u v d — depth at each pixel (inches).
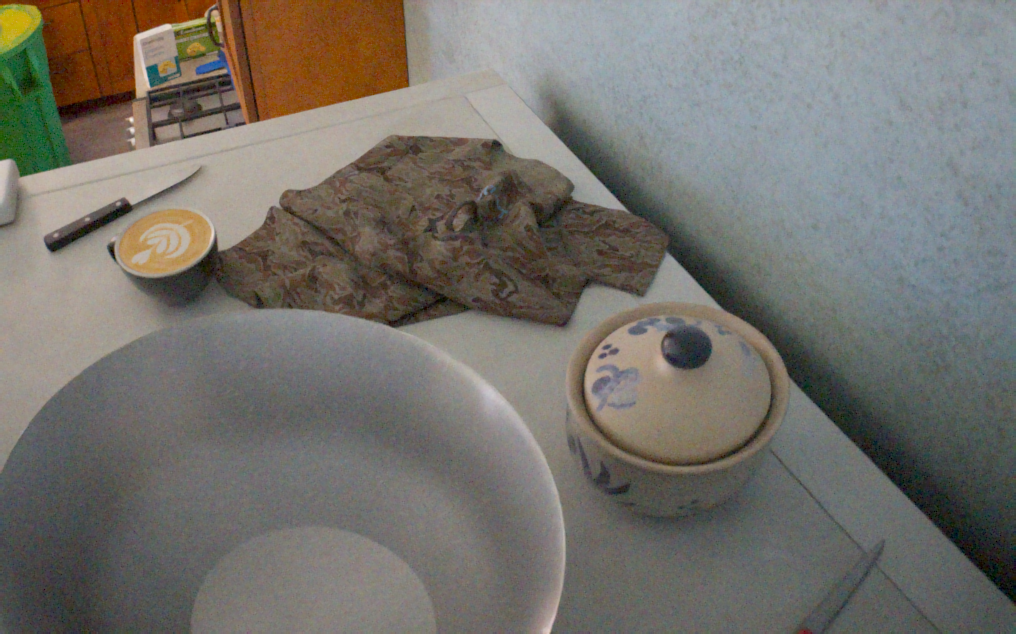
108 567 14.12
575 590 16.62
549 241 28.46
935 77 18.35
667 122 30.43
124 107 166.55
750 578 16.61
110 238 27.70
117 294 25.08
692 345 17.71
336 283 25.48
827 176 22.80
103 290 25.18
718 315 20.79
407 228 28.54
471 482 16.72
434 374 16.93
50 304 24.20
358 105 36.78
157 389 16.68
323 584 16.33
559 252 27.92
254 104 57.91
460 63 50.82
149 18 160.17
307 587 16.20
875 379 21.95
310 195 29.58
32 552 11.96
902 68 19.35
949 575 15.65
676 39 28.76
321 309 24.73
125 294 25.13
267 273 26.56
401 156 32.83
